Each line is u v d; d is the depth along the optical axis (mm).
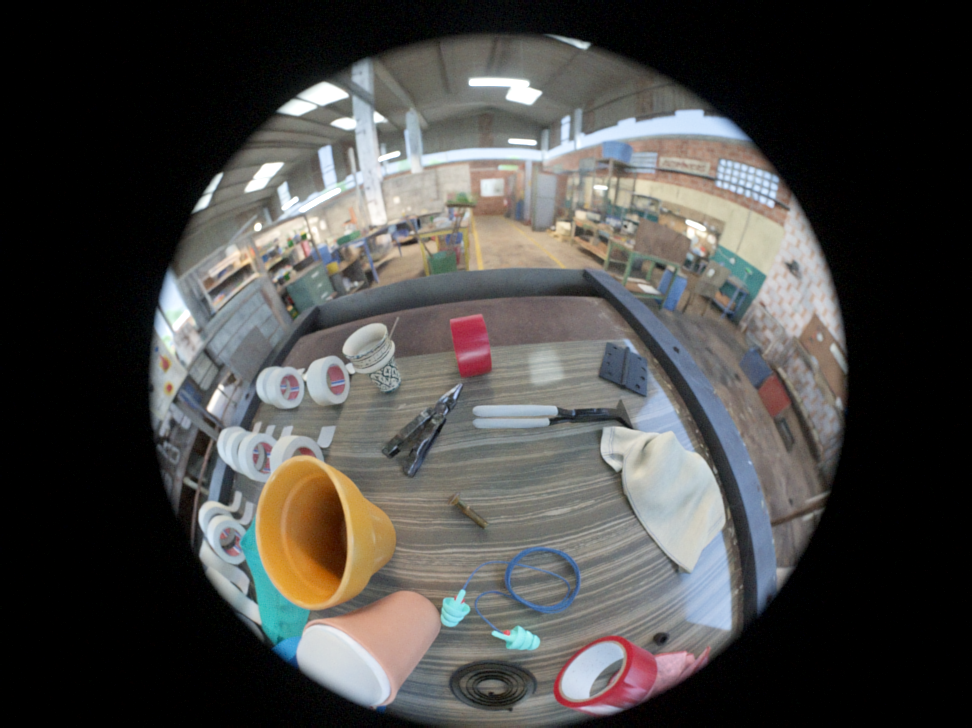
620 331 439
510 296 698
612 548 173
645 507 191
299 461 125
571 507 215
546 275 642
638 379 333
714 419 234
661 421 281
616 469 233
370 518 128
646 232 1359
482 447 272
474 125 6386
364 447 266
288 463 120
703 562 119
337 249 2161
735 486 157
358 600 121
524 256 3262
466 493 231
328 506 166
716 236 1979
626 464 230
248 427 256
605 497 218
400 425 292
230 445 146
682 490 184
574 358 377
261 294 1004
